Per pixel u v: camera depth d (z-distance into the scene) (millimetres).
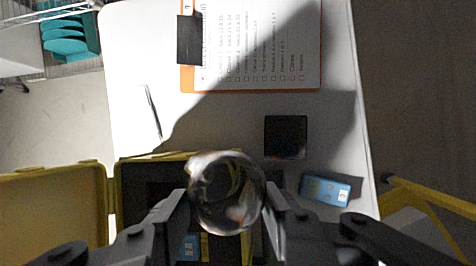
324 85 398
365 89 1072
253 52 415
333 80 395
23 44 1095
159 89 450
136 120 458
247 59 417
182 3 439
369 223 63
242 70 418
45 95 1367
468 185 1003
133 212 367
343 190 369
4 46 1015
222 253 342
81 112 1328
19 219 274
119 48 465
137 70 458
